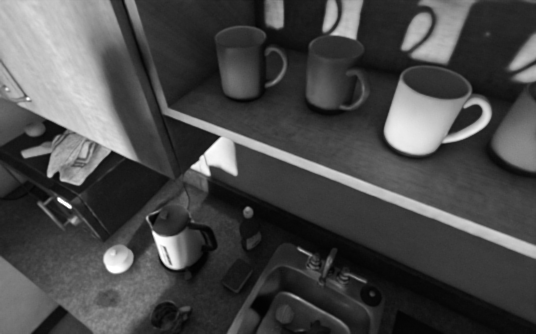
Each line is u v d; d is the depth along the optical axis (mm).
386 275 996
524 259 701
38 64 582
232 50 429
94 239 1128
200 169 1213
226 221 1175
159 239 913
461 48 474
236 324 917
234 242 1112
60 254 1088
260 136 438
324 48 462
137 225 1168
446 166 392
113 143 650
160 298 975
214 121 464
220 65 465
